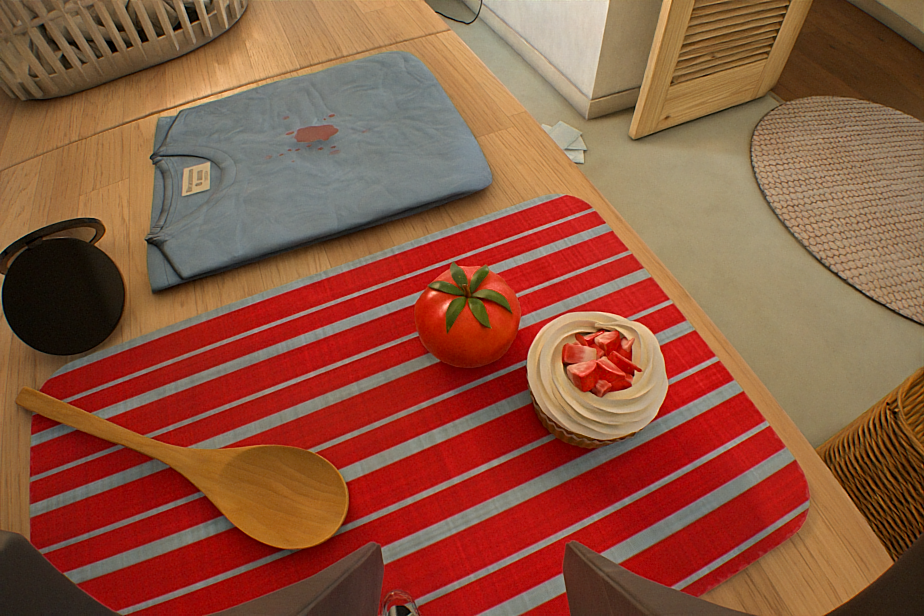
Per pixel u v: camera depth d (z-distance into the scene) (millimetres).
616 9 1535
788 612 199
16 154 430
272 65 484
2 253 274
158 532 229
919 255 1412
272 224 332
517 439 251
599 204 350
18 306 272
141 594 212
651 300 297
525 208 346
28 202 385
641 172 1678
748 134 1786
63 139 436
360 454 250
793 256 1441
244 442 256
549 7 1820
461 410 261
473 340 242
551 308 296
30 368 290
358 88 426
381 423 259
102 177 397
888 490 651
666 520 224
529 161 380
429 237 334
